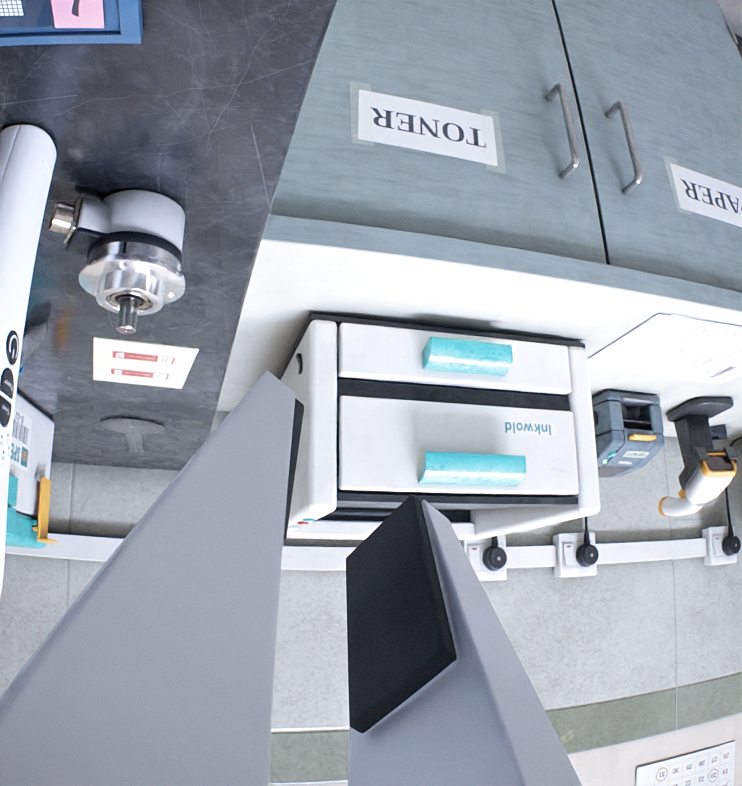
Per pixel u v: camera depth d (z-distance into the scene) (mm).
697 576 1377
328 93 702
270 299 750
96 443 939
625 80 853
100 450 986
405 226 679
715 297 766
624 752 1225
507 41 806
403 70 741
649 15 931
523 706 56
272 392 78
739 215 841
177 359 599
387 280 708
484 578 1211
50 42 224
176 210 354
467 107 750
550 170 757
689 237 795
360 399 755
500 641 66
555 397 839
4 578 1014
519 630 1235
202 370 633
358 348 769
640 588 1330
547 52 822
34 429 738
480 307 776
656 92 867
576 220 746
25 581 1024
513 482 764
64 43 226
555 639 1249
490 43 796
